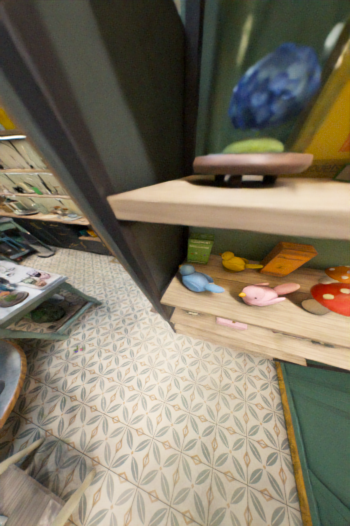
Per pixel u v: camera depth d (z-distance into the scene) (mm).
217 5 158
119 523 608
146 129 151
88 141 82
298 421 770
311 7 147
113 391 962
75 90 84
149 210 104
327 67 146
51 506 548
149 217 110
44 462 735
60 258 2345
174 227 349
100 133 106
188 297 363
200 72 190
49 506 548
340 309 242
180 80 184
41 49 56
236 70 191
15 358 913
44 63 58
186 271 327
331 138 172
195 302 349
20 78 59
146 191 123
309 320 306
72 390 968
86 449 767
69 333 1297
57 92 64
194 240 385
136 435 804
